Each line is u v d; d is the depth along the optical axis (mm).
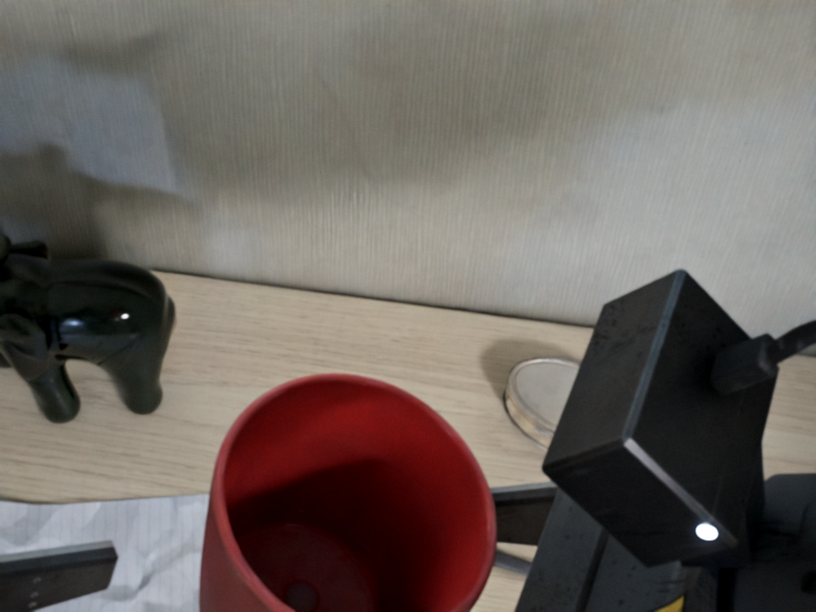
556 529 423
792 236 831
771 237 834
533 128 790
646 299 346
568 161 807
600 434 314
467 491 463
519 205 842
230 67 785
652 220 837
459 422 851
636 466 309
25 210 913
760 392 346
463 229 867
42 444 824
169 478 811
